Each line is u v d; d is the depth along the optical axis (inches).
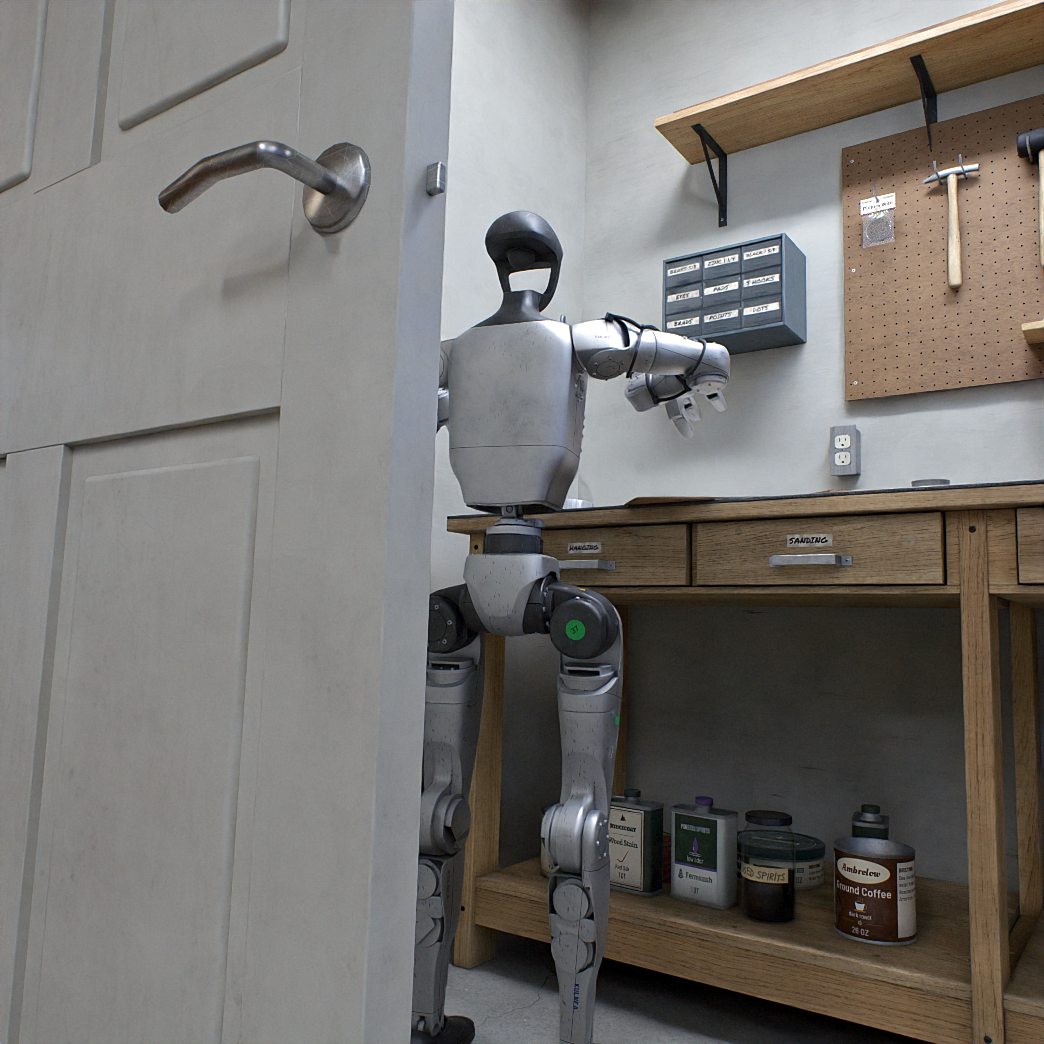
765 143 91.20
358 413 23.56
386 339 23.30
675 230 96.03
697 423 91.93
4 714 31.89
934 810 75.50
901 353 80.46
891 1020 52.64
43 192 34.82
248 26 28.68
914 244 80.94
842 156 85.67
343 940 21.71
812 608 83.18
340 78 25.57
